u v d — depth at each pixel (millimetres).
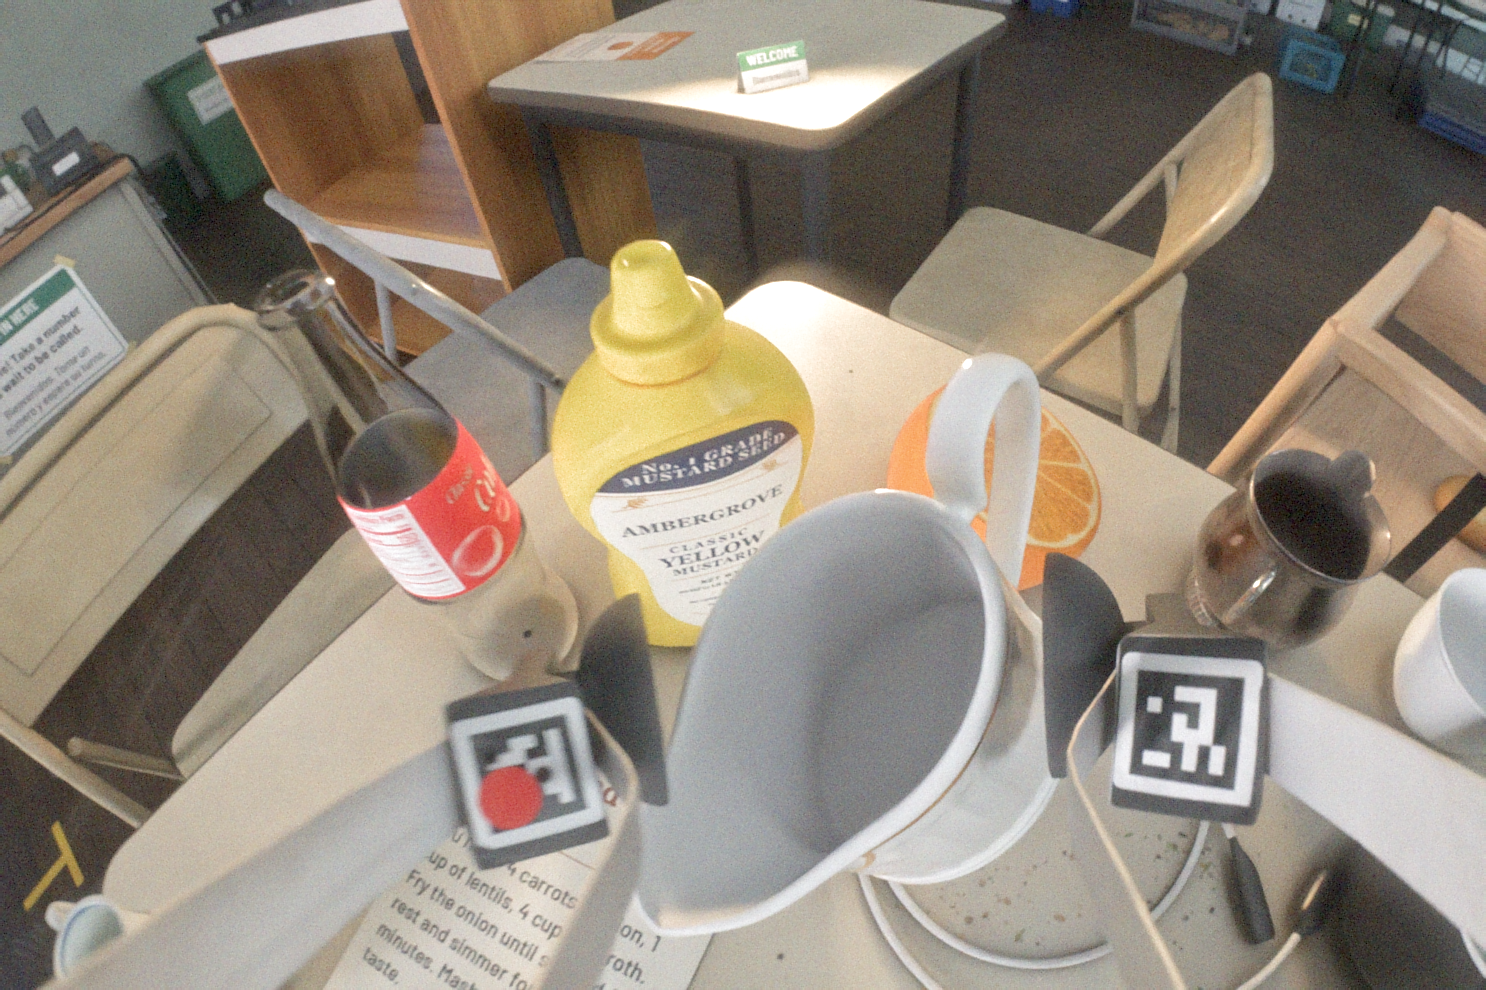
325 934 54
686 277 211
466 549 237
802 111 686
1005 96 2383
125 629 1241
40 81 1928
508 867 263
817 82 741
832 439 391
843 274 1693
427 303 526
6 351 1045
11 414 1102
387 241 1252
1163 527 332
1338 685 264
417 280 520
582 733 92
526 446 832
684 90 761
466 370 939
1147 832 243
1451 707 203
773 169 2090
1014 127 2194
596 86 811
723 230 1878
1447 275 518
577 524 372
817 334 448
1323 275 1577
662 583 274
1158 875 232
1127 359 715
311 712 315
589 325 967
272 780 293
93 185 1038
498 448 836
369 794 67
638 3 3843
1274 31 3170
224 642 1199
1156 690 77
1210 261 1635
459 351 969
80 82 2080
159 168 2376
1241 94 704
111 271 1184
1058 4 3090
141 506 504
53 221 999
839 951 234
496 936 246
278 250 2244
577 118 892
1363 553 234
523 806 85
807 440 249
